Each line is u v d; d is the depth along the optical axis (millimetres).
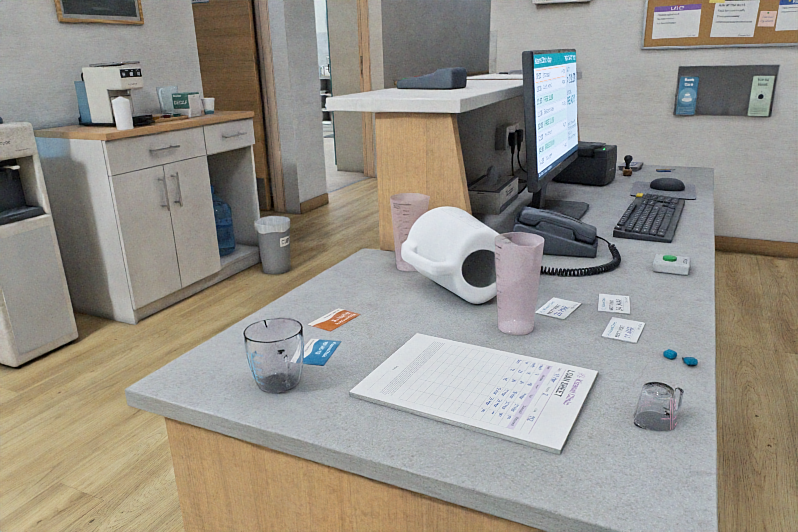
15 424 2147
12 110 2728
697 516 626
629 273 1295
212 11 4604
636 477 684
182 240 3101
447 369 913
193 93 3201
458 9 7298
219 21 4604
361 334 1051
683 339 1000
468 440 758
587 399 838
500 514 670
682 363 925
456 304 1163
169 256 3036
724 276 3311
